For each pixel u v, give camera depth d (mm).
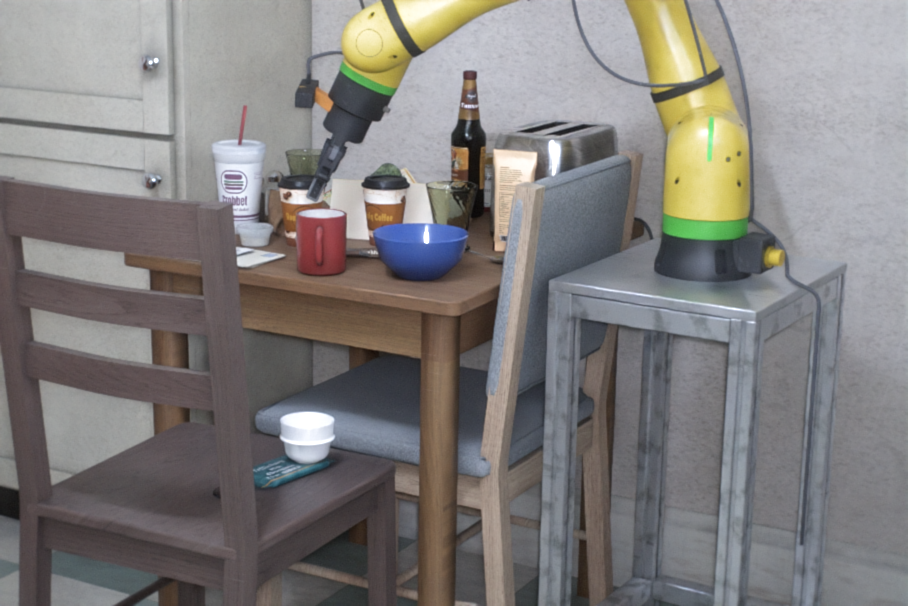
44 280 2338
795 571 2867
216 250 2173
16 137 3291
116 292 2273
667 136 2794
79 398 3363
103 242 2245
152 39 3077
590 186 2698
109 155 3184
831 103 2939
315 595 3267
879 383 3001
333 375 3592
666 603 3259
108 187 3212
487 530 2679
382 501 2667
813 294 2550
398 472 2751
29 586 2505
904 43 2856
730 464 2484
